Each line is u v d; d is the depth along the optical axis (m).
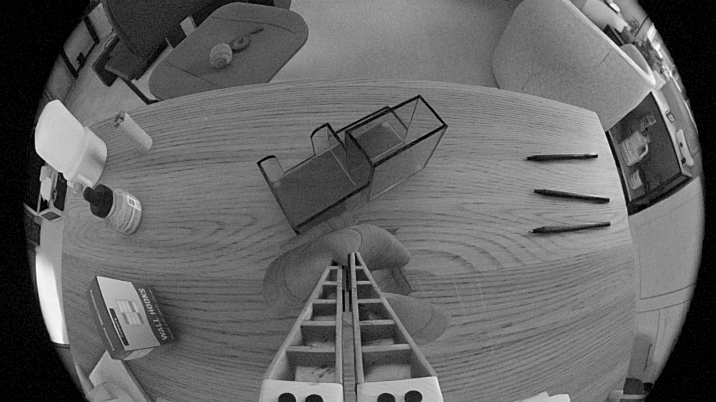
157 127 0.302
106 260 0.242
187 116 0.307
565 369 0.231
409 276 0.263
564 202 0.297
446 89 0.335
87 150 0.233
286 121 0.308
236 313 0.242
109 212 0.209
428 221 0.281
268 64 0.724
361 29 1.384
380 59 1.308
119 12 0.383
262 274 0.256
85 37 1.219
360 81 0.331
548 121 0.335
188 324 0.233
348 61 1.293
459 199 0.290
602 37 0.543
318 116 0.312
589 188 0.307
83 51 1.312
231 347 0.231
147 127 0.301
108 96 1.221
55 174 0.805
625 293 0.261
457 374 0.234
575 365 0.232
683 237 0.535
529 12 0.805
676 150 0.587
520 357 0.239
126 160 0.285
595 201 0.301
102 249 0.245
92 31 1.246
